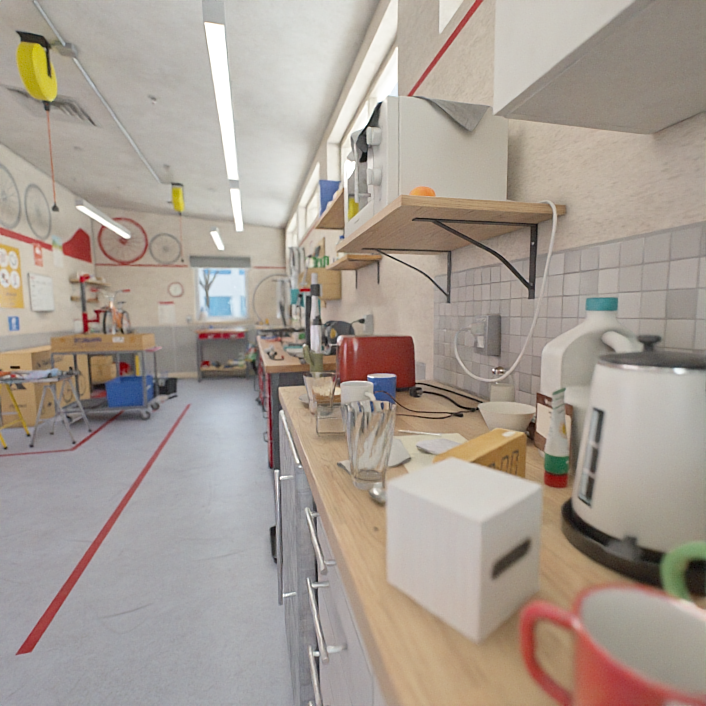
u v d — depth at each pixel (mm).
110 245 7227
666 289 723
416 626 358
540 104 625
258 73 2885
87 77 3063
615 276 822
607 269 840
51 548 2126
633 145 778
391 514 405
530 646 274
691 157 678
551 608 264
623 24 454
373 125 1081
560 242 967
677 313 706
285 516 1313
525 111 646
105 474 3101
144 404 4630
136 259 7347
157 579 1868
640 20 446
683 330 697
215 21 1521
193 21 2413
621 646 264
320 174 4014
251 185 5414
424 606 380
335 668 773
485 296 1276
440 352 1592
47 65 2706
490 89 1219
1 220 4522
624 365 437
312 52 2615
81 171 5346
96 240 7168
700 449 401
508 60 618
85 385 5772
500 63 638
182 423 4523
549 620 263
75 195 6506
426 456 776
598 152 855
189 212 7176
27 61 2569
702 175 663
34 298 5129
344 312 3198
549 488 633
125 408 4586
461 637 345
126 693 1309
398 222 1009
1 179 4551
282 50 2617
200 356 7710
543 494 612
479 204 889
